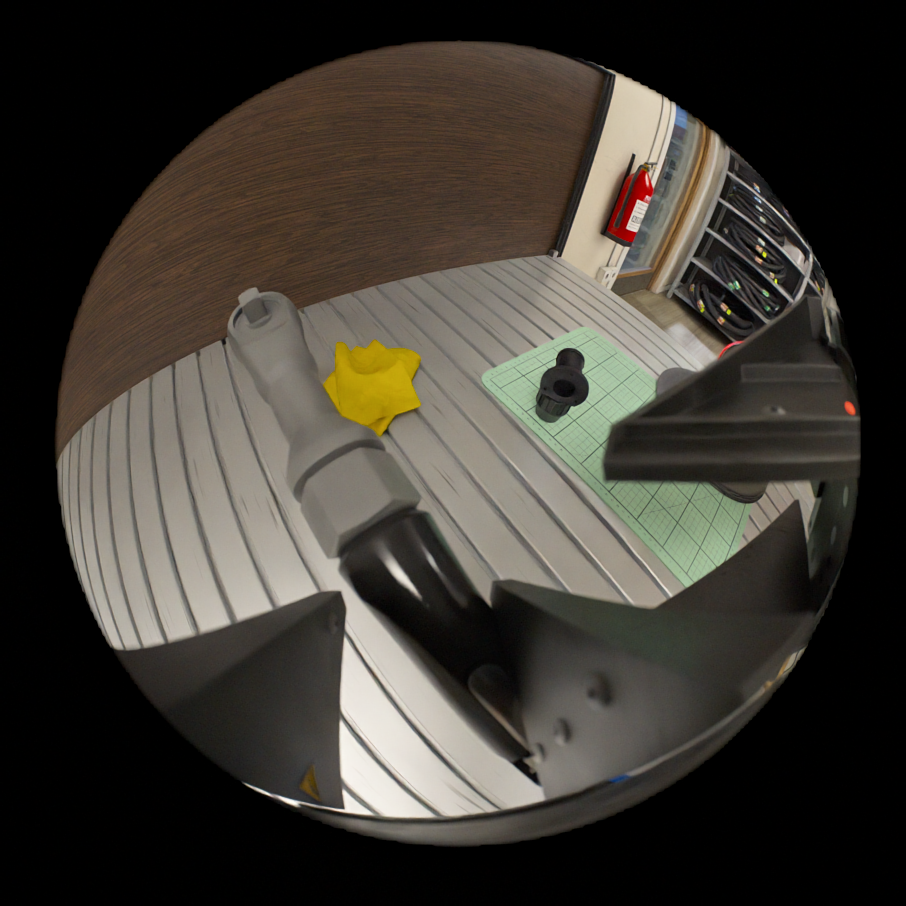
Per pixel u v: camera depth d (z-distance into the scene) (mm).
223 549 284
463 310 580
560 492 387
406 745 212
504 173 532
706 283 2448
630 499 392
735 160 1348
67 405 246
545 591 78
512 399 458
